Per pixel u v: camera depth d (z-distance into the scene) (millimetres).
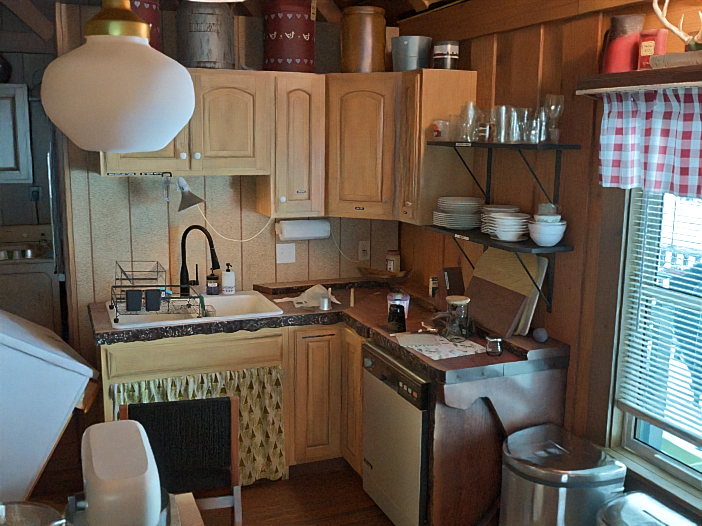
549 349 2967
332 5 5068
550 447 2750
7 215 5859
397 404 3107
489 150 3478
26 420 3204
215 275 3991
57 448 4190
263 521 3432
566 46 2924
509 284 3257
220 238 4037
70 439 4316
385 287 4286
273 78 3692
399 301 3318
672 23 2440
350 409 3682
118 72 1156
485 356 2977
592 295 2895
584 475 2557
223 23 3557
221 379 3524
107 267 3827
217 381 3515
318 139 3820
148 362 3366
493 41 3400
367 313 3670
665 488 2521
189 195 3592
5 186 5817
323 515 3494
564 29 2928
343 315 3703
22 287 5209
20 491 3234
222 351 3497
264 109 3686
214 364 3496
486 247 3553
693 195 2314
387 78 3652
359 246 4349
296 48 3714
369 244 4373
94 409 3928
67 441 4287
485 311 3295
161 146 1285
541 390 2993
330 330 3700
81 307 3810
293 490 3736
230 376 3540
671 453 3706
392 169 3718
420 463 2941
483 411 2944
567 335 3026
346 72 3814
